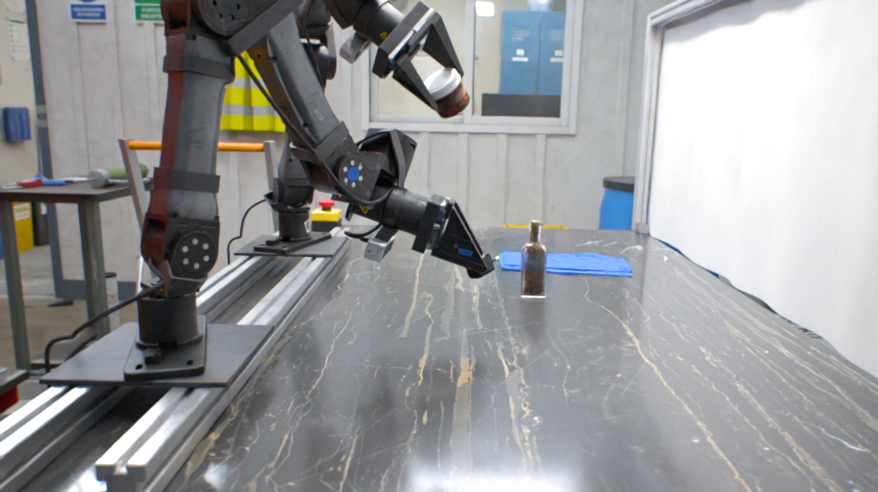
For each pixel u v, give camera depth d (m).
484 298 1.181
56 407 0.631
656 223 1.791
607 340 0.975
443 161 3.549
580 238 1.767
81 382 0.681
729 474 0.617
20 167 5.241
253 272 1.254
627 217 2.984
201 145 0.735
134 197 2.091
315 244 1.380
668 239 1.723
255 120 3.419
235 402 0.745
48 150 3.599
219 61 0.732
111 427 0.682
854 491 0.593
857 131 0.923
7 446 0.558
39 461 0.594
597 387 0.807
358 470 0.610
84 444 0.647
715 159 1.412
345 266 1.398
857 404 0.774
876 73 0.877
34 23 3.469
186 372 0.691
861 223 0.898
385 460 0.629
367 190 0.901
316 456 0.633
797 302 1.071
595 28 3.388
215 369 0.714
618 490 0.587
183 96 0.720
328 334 0.976
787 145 1.115
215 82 0.735
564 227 3.424
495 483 0.594
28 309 3.568
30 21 3.467
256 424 0.695
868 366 0.873
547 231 1.861
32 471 0.584
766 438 0.687
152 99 3.528
